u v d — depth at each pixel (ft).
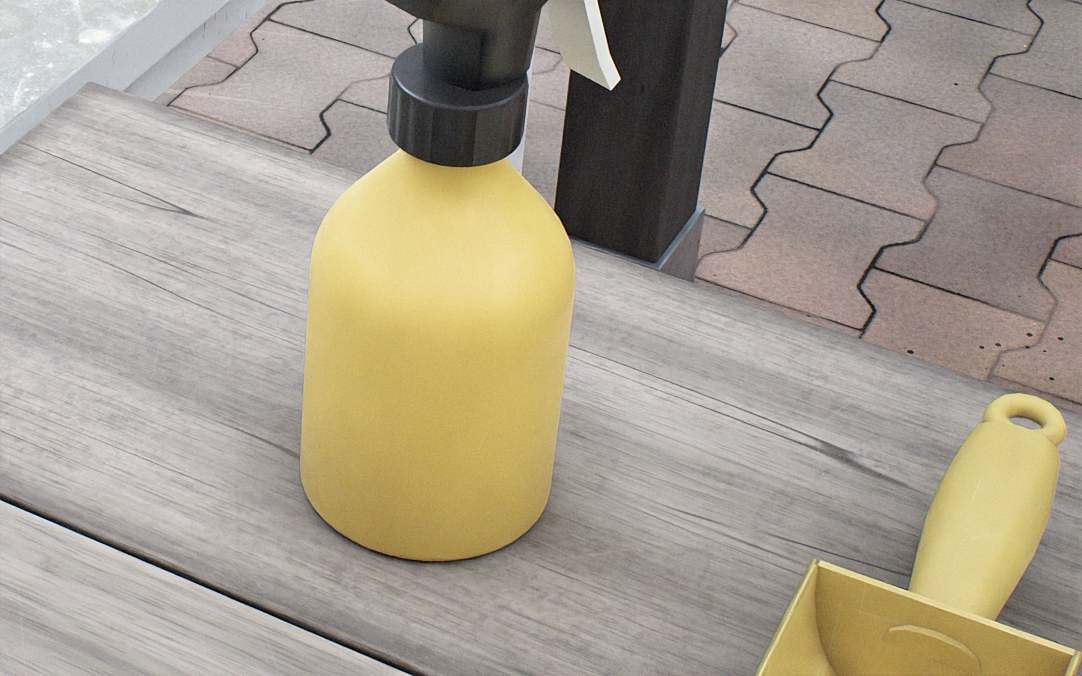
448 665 2.016
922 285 7.548
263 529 2.147
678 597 2.086
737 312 2.418
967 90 8.489
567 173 7.121
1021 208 7.901
